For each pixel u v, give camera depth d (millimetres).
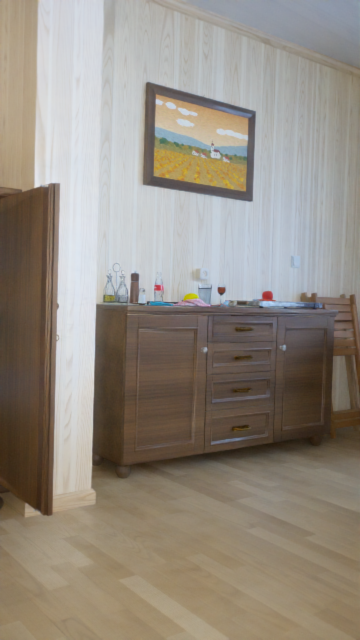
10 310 2323
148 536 2313
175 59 3567
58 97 2494
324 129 4326
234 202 3873
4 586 1883
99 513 2543
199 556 2147
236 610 1780
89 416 2638
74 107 2537
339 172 4437
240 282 3931
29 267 2179
